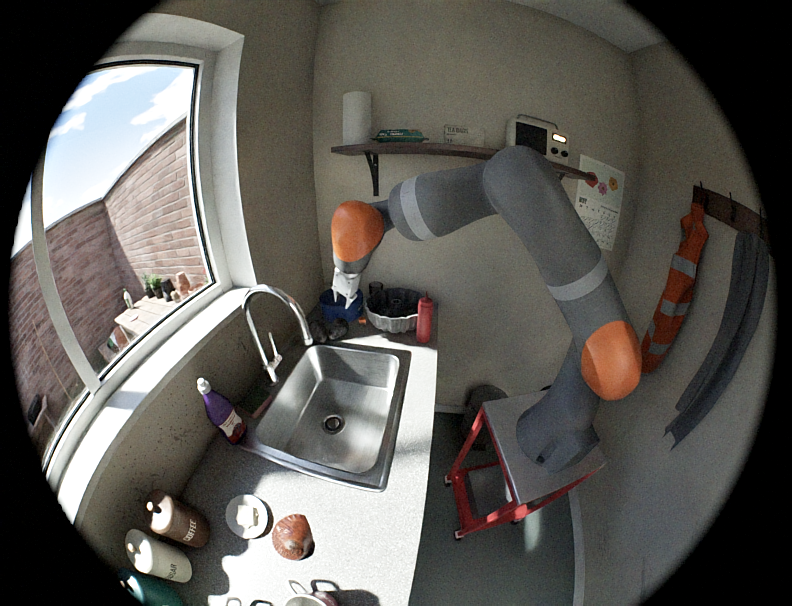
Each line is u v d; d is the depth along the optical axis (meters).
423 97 0.715
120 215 1.258
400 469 0.485
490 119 0.714
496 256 1.015
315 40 0.570
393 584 0.240
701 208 0.235
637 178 0.614
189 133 0.400
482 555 0.722
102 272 1.456
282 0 0.248
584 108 0.548
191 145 0.422
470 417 1.297
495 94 0.646
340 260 0.600
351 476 0.463
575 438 0.424
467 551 0.759
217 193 0.560
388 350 0.865
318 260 1.147
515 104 0.649
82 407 0.147
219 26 0.161
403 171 0.901
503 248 0.989
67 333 0.133
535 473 0.484
